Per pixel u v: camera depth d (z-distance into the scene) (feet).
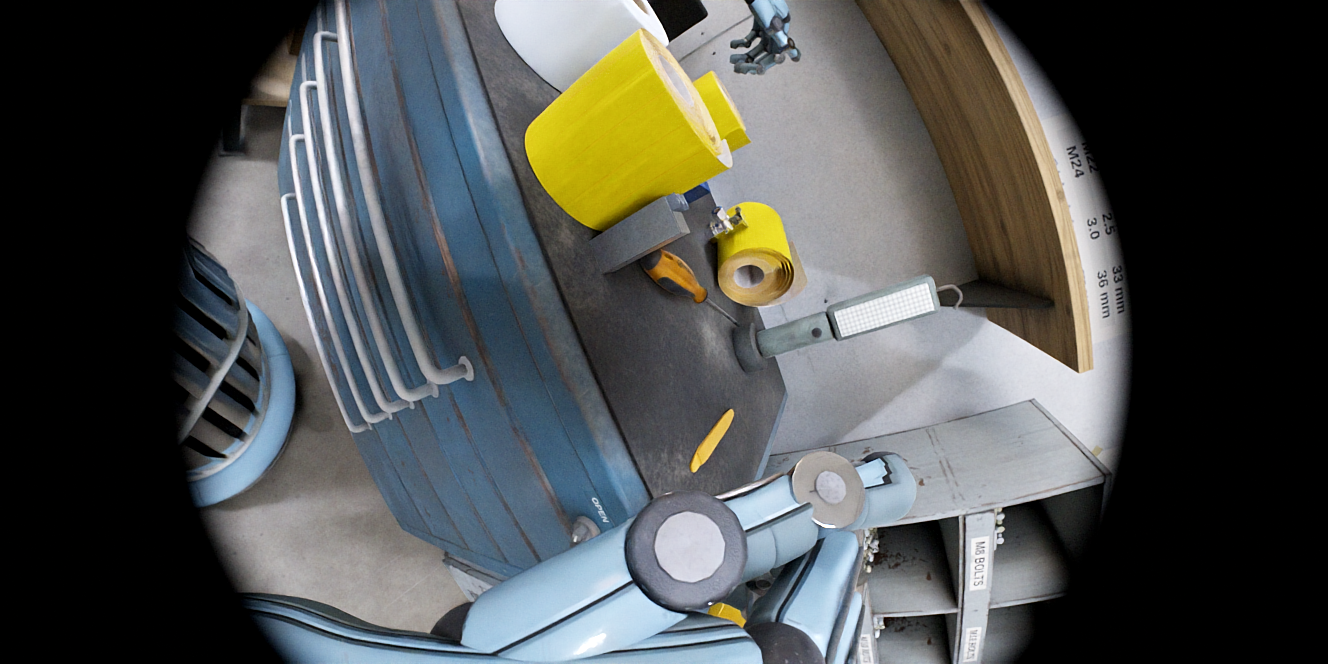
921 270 1.755
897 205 1.719
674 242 1.312
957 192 1.455
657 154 0.675
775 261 1.420
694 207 1.648
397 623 2.250
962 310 1.684
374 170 0.924
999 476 1.159
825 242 2.000
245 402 1.248
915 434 1.808
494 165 0.676
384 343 0.939
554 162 0.726
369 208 0.741
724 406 1.267
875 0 1.175
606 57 0.615
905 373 1.962
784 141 1.923
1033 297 1.002
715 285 1.553
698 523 0.196
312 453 2.198
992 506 1.067
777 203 2.071
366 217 1.036
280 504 1.860
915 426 2.005
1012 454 1.214
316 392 2.354
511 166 0.714
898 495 0.219
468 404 0.962
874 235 1.840
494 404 0.884
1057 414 1.467
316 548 1.975
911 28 1.042
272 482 1.860
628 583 0.165
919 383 1.929
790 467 2.155
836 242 1.967
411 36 0.683
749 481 1.281
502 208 0.672
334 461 2.335
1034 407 1.370
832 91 1.679
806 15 1.566
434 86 0.684
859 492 0.217
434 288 0.885
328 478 2.250
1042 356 1.467
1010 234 1.067
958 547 1.191
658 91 0.573
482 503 1.150
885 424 2.110
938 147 1.446
